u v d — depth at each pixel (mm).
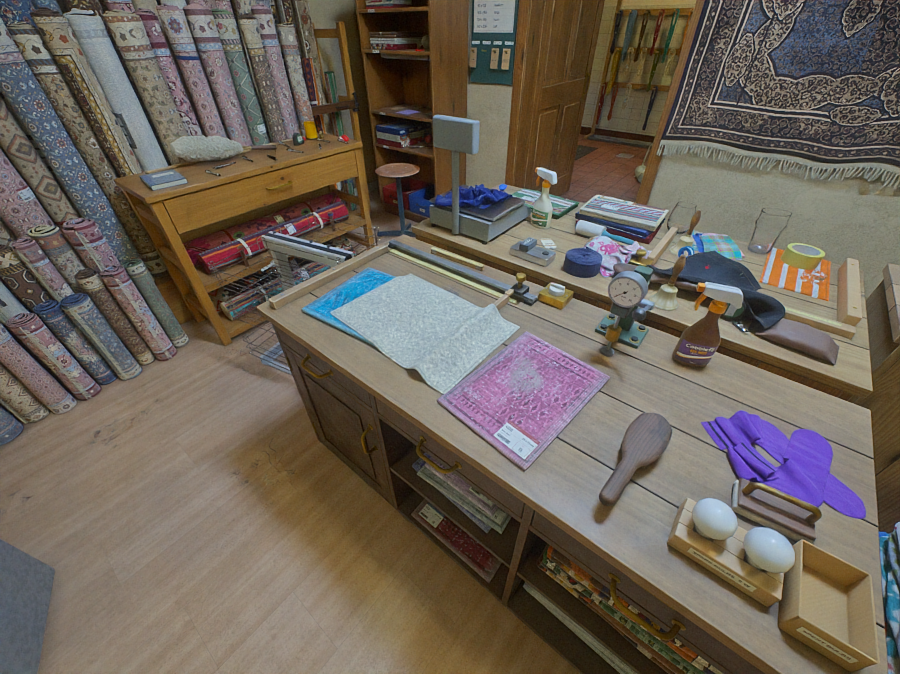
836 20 1712
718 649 597
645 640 805
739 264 1164
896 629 619
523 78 2742
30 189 1717
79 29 1638
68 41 1596
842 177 1940
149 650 1146
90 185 1828
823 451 761
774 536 542
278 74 2303
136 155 1971
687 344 921
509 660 1122
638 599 671
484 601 1237
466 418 823
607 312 1134
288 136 2515
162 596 1255
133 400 1915
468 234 1476
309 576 1298
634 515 668
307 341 1043
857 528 647
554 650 1076
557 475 728
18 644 1072
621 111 5825
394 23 3065
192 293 2330
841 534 640
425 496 1127
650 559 613
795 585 545
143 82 1841
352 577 1294
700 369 946
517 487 710
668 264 1315
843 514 666
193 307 2351
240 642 1160
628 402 866
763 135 2059
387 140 3259
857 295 1070
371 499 1507
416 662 1120
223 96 2114
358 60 3552
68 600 1248
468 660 1123
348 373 957
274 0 2847
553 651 1137
